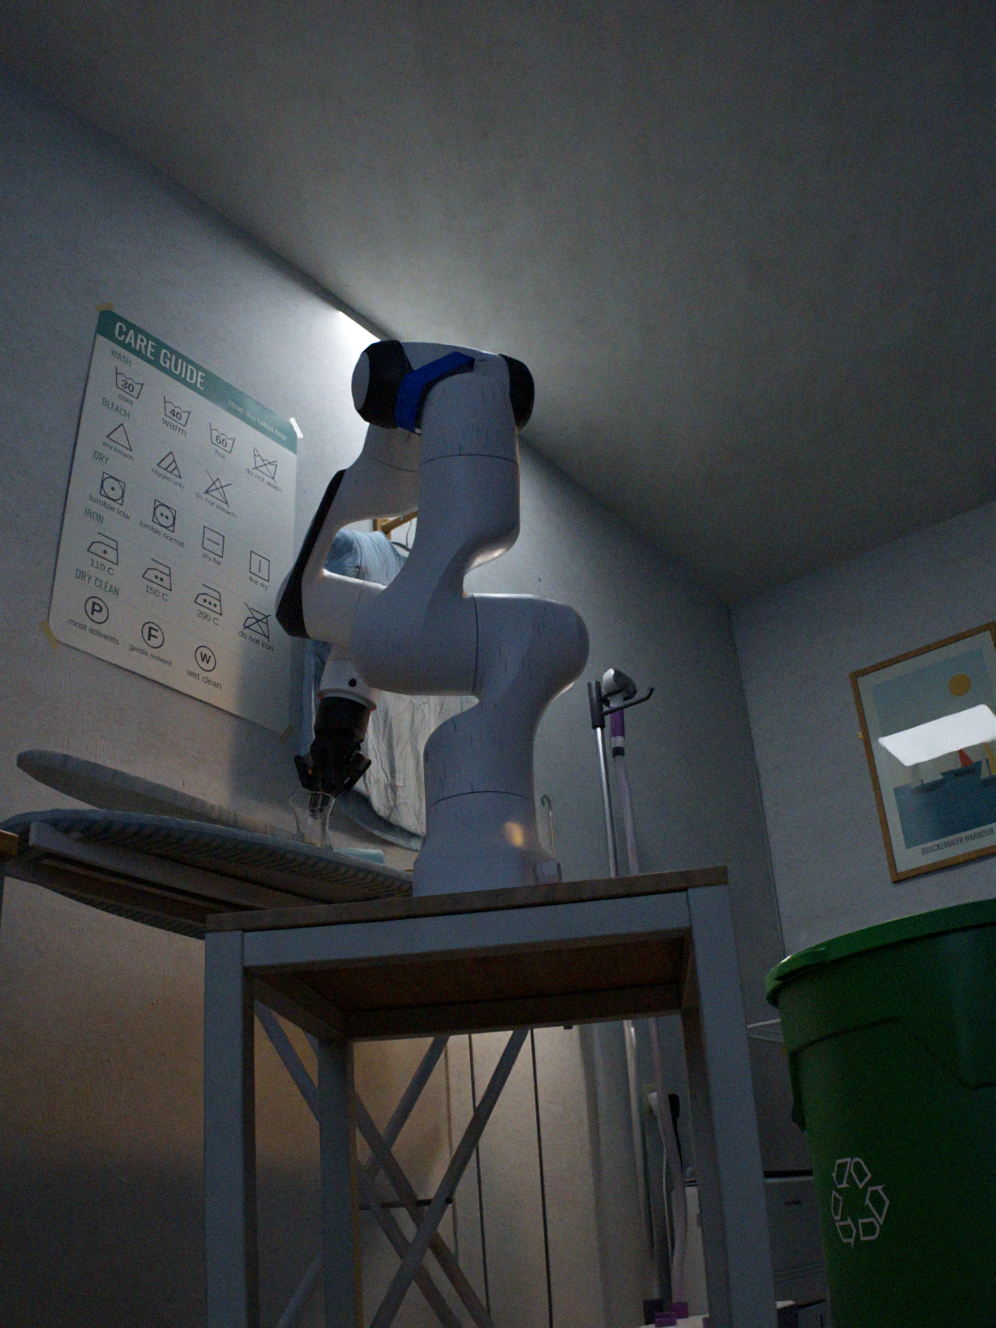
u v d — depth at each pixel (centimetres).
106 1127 148.9
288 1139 173.8
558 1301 212.2
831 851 348.8
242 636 200.7
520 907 92.8
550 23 194.6
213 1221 85.3
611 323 272.0
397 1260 183.1
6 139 186.7
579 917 91.3
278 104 208.3
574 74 205.7
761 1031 319.2
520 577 286.5
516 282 258.3
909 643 351.5
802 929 347.3
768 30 195.7
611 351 281.2
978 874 316.5
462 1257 195.5
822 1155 175.7
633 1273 234.7
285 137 216.0
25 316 180.1
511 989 120.9
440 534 120.1
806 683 371.5
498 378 130.7
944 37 194.7
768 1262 78.3
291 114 210.9
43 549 170.6
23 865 120.8
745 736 374.6
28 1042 143.8
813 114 214.4
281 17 189.8
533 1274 209.0
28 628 164.2
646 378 291.0
